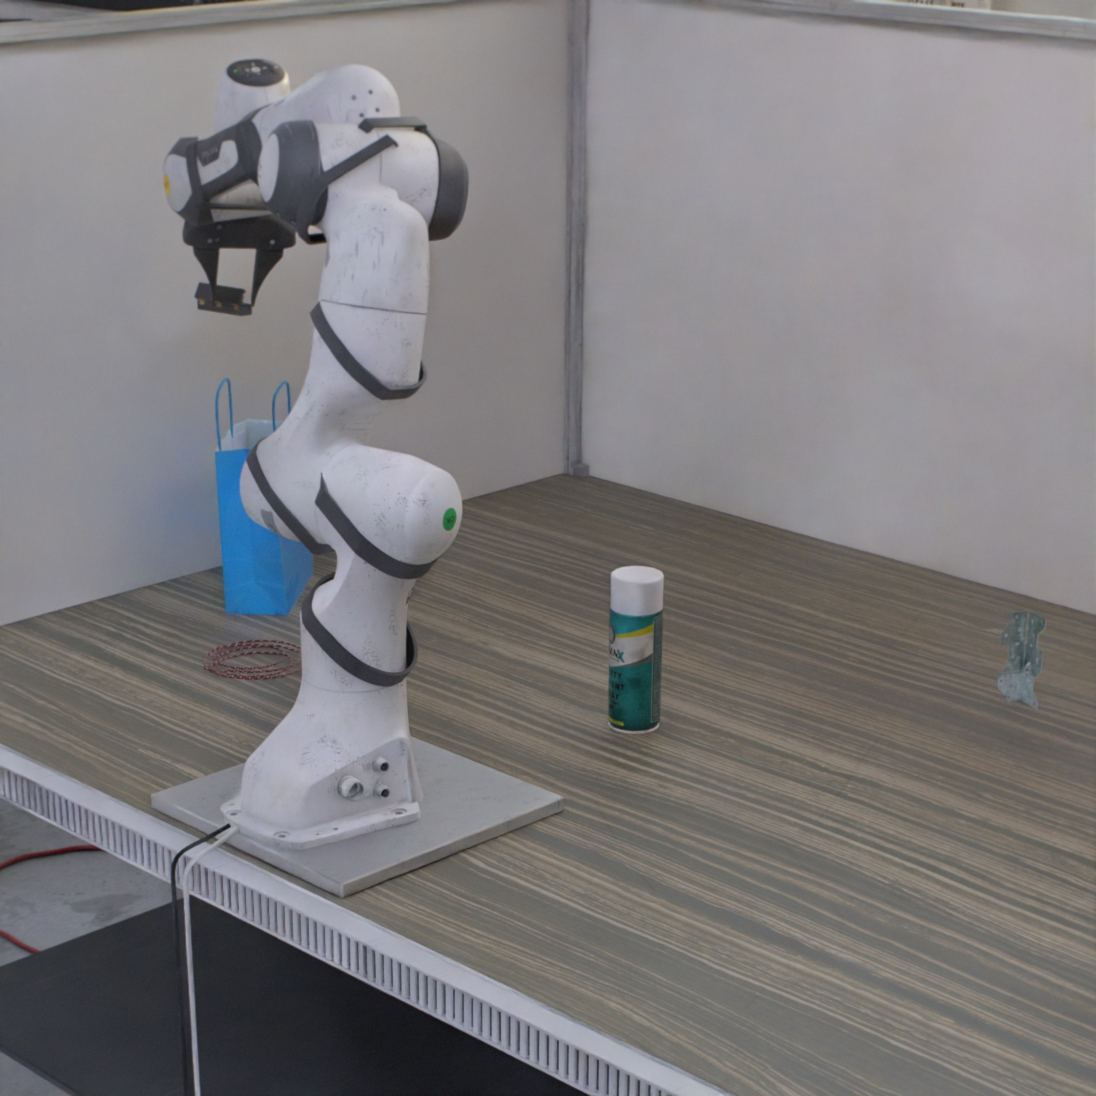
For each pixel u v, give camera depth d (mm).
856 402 3457
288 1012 3253
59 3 5596
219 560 3450
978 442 3327
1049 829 2630
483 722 2911
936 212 3270
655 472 3775
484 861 2552
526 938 2389
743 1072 2151
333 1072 3107
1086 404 3188
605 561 3478
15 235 3066
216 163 2741
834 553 3514
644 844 2592
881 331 3391
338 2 3292
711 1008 2259
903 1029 2223
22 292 3097
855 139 3331
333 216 2468
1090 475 3214
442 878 2514
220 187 2754
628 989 2292
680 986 2298
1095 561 3246
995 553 3359
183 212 2848
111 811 2676
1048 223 3152
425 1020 3233
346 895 2471
